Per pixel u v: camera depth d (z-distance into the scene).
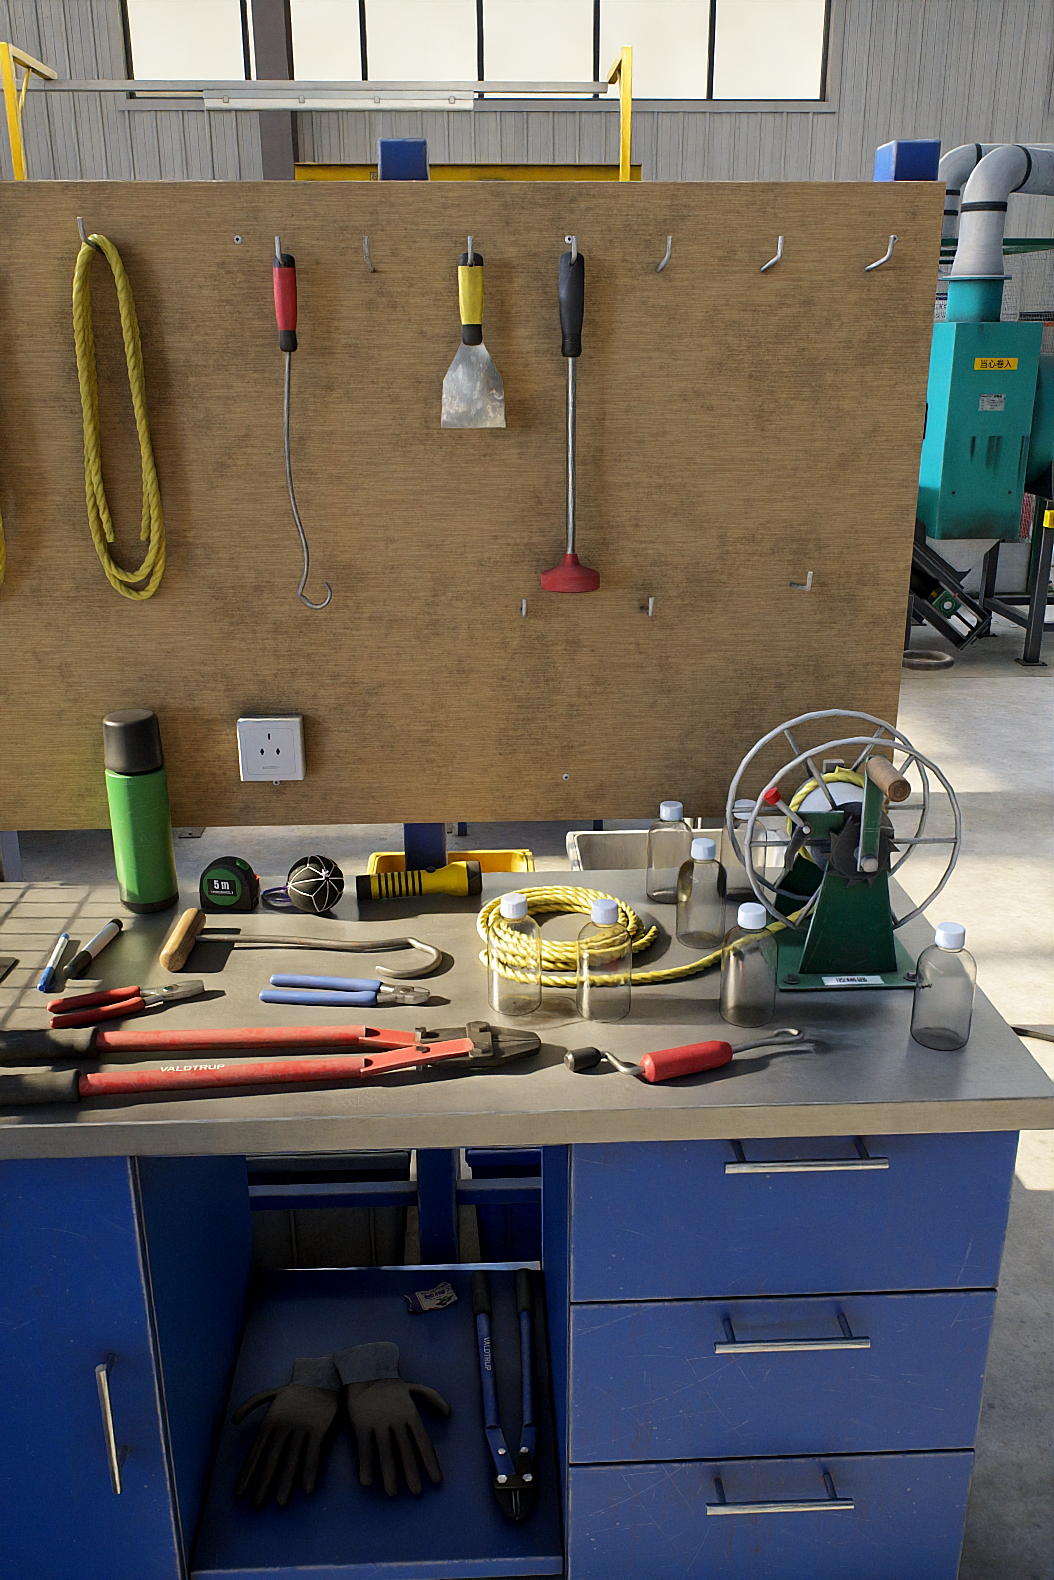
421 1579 1.603
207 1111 1.323
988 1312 1.481
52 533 1.708
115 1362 1.451
